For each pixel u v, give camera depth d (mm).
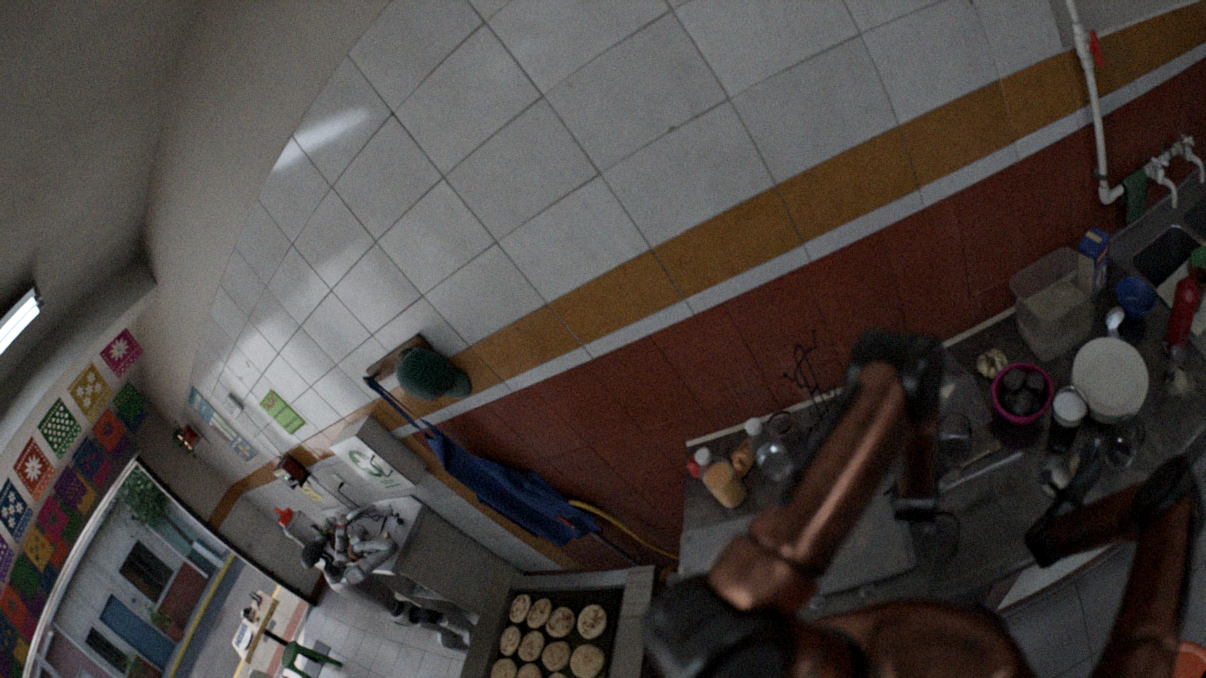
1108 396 432
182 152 978
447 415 1444
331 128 877
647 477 1448
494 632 1058
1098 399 453
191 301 1459
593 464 1452
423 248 1046
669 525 1638
